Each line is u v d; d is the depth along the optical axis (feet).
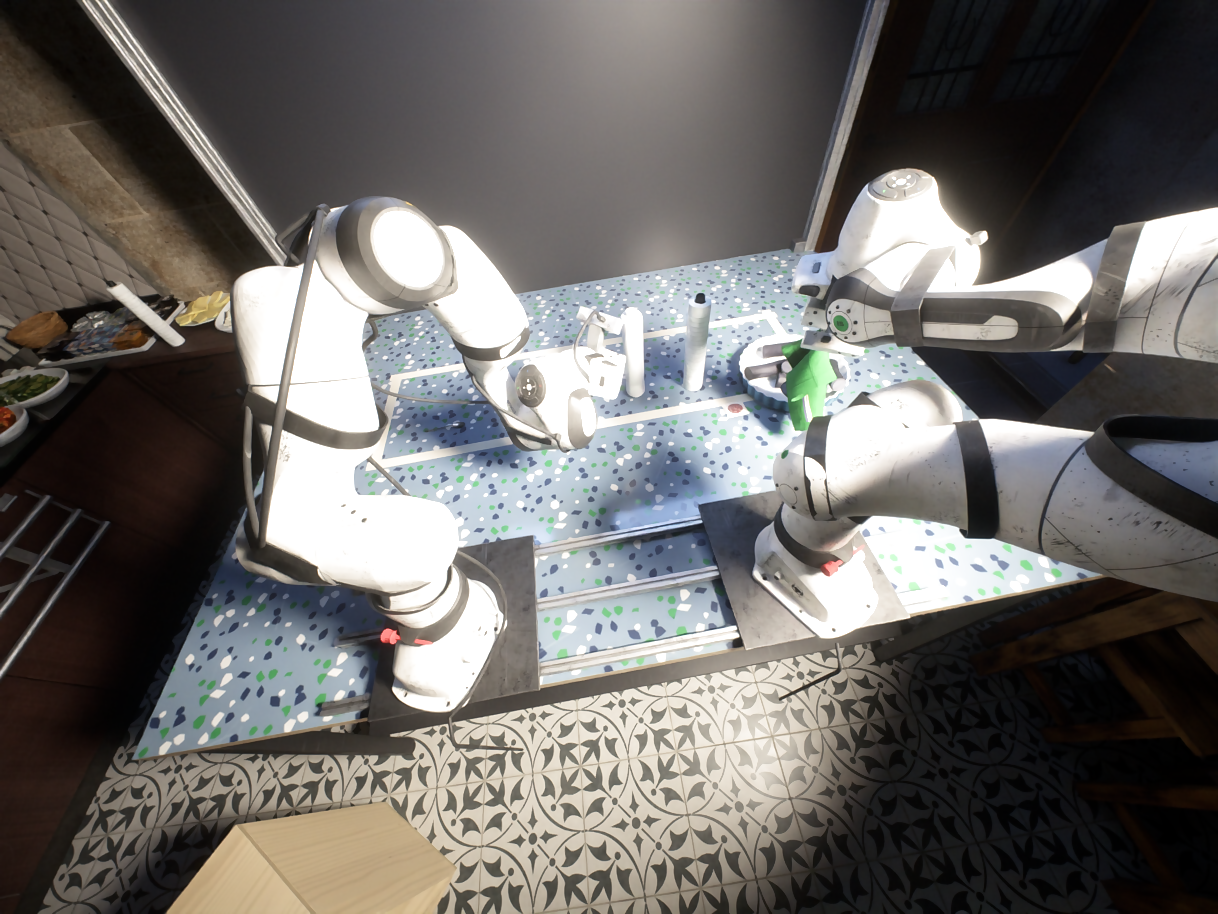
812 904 3.652
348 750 3.626
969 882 3.641
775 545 2.257
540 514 2.963
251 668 2.479
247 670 2.473
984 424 1.216
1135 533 0.885
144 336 5.542
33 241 5.219
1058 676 4.516
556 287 4.850
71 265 5.498
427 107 3.407
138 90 4.306
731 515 2.725
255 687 2.409
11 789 3.957
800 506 1.524
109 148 4.642
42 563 4.344
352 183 3.738
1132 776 3.959
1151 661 3.307
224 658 2.530
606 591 2.520
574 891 3.841
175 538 5.839
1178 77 5.254
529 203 4.102
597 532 2.834
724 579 2.469
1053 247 7.028
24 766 4.068
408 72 3.223
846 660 4.809
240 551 1.475
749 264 4.780
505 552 2.708
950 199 5.691
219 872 2.660
